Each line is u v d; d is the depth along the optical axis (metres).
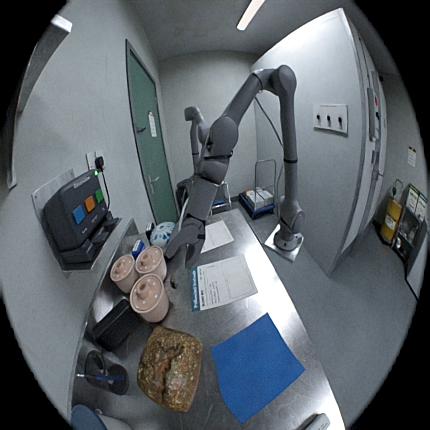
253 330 0.248
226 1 0.529
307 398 0.073
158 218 1.163
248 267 0.410
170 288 0.390
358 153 0.496
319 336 0.611
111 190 0.488
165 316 0.311
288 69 0.191
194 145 0.711
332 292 0.844
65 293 0.150
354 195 0.621
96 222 0.236
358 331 0.355
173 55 1.514
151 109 1.215
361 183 0.543
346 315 0.570
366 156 0.450
